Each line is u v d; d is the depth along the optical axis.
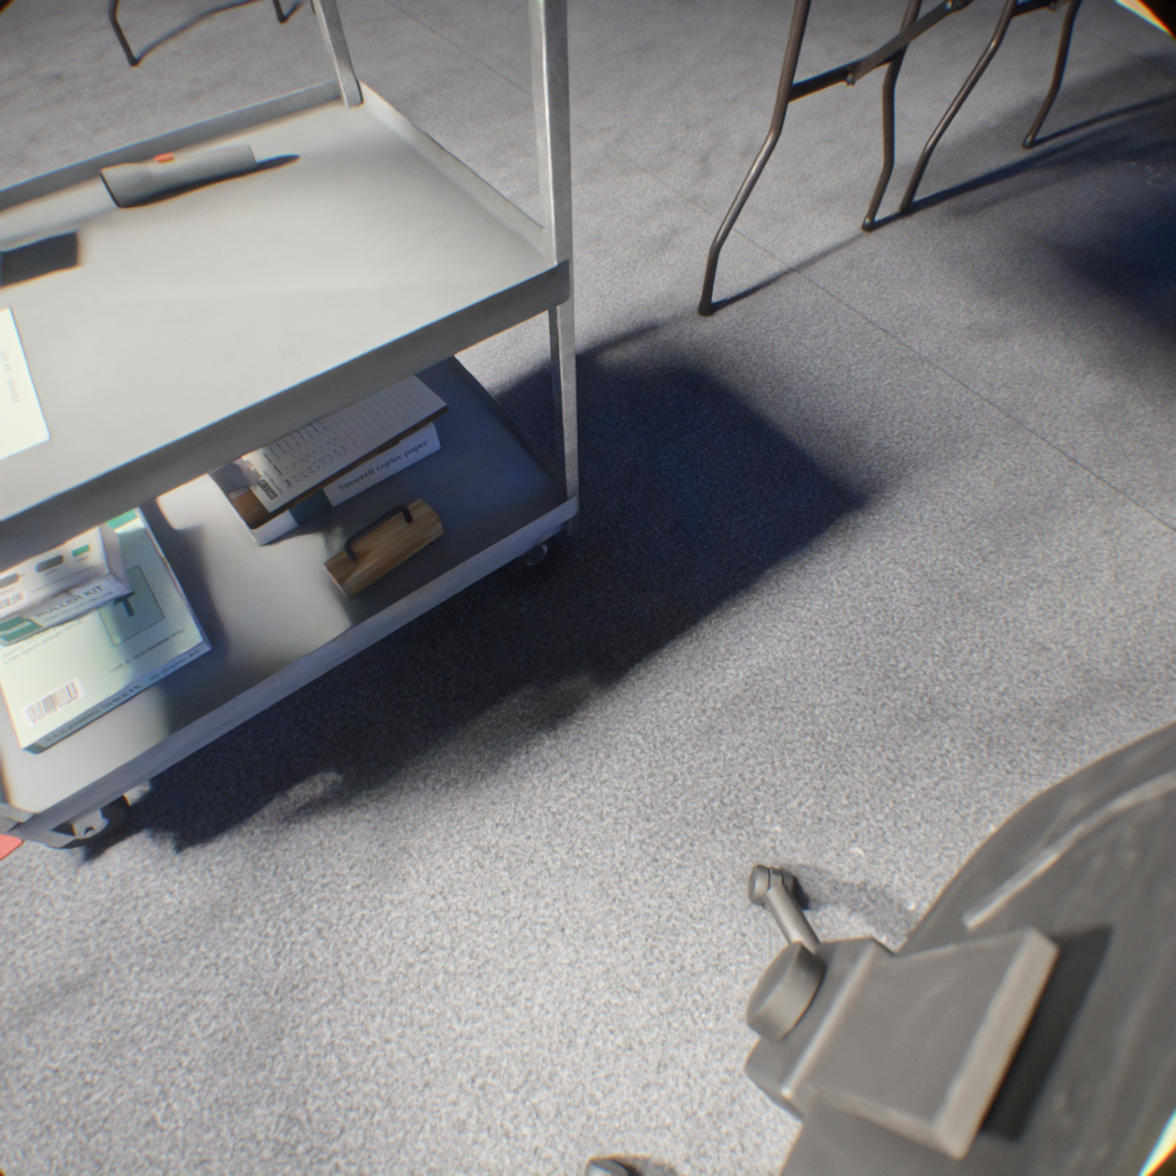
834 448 1.243
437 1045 0.769
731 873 0.862
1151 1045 0.149
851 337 1.408
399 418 0.943
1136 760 0.280
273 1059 0.763
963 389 1.322
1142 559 1.106
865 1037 0.259
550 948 0.820
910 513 1.162
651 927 0.830
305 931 0.833
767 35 2.223
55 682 0.774
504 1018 0.782
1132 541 1.125
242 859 0.878
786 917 0.743
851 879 0.855
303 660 0.789
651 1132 0.724
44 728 0.745
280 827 0.899
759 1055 0.347
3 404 0.551
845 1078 0.250
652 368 1.363
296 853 0.882
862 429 1.268
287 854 0.881
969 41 2.196
